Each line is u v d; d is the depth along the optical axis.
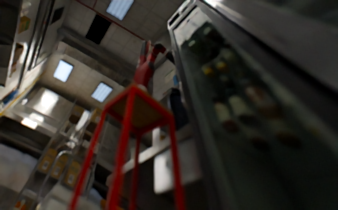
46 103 4.670
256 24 0.524
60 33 3.701
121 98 0.694
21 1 1.709
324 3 0.584
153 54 1.419
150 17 3.174
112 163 4.288
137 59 3.854
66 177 2.050
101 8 3.347
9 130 4.180
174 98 1.029
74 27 3.806
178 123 0.886
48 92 4.919
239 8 0.698
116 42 3.740
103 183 4.337
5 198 3.499
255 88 0.632
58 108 4.717
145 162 0.953
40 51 3.666
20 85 3.752
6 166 3.828
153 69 1.004
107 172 4.447
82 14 3.549
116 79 3.884
